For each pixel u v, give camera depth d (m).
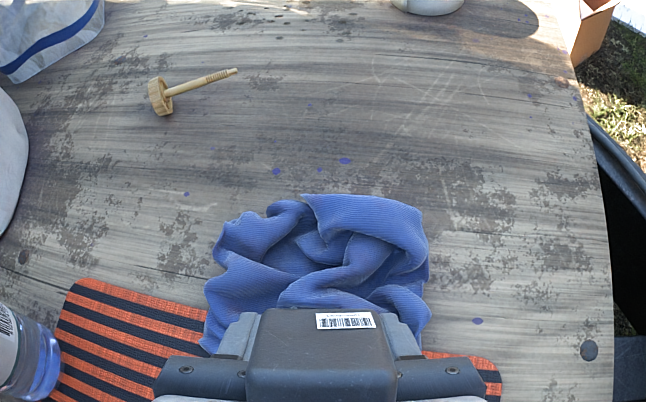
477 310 0.263
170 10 0.473
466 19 0.404
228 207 0.321
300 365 0.085
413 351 0.145
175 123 0.372
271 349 0.092
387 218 0.252
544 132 0.325
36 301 0.297
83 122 0.393
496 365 0.243
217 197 0.327
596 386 0.223
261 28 0.426
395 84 0.365
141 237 0.317
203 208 0.323
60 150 0.378
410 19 0.410
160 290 0.293
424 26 0.403
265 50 0.407
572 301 0.255
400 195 0.311
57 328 0.282
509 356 0.245
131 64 0.428
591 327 0.244
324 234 0.267
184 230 0.316
